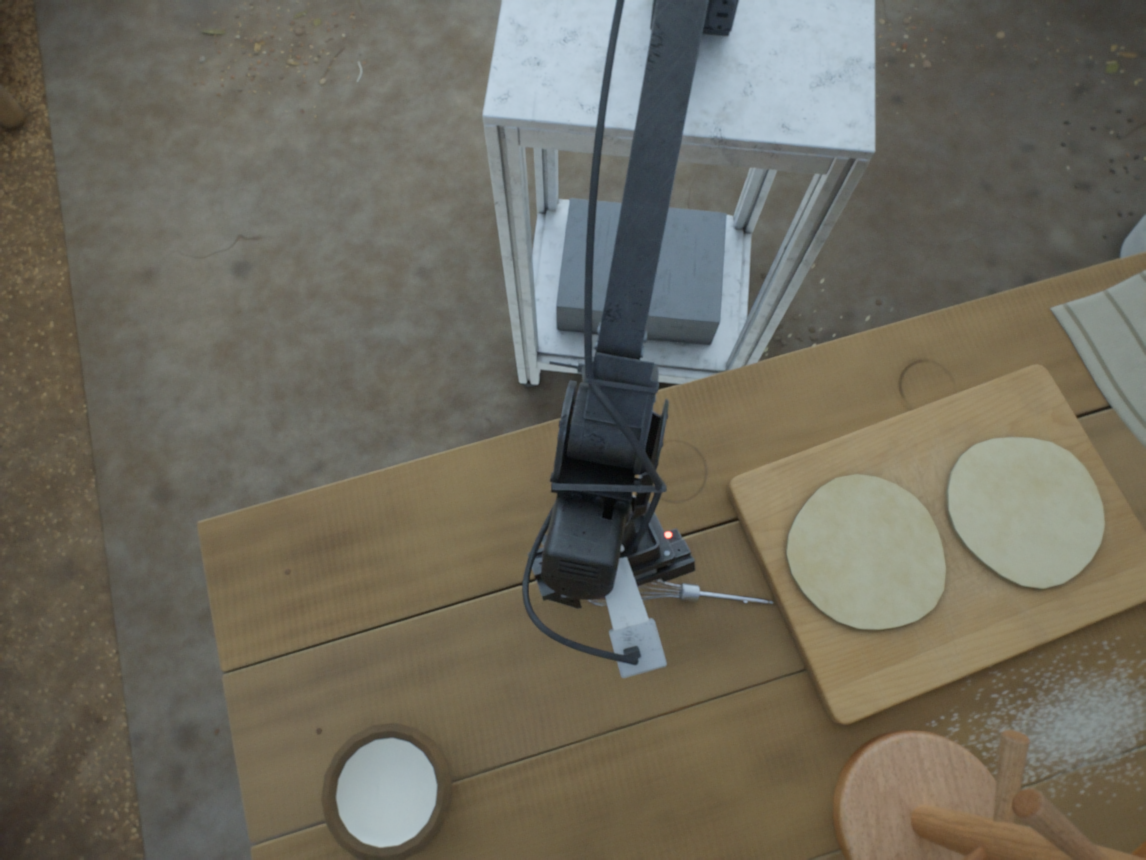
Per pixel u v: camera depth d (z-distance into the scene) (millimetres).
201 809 1533
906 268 1869
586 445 606
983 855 598
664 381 1674
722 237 1612
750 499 829
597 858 750
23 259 1894
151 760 1559
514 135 996
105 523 1700
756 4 1016
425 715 788
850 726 784
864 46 996
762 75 984
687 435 873
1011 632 788
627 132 967
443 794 715
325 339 1824
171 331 1832
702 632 810
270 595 825
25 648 1628
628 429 575
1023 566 801
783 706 790
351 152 1973
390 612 819
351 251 1891
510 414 1767
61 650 1626
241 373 1800
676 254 1601
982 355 900
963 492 824
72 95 2029
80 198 1938
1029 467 831
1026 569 800
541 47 998
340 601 822
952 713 787
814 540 810
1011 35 2068
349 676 800
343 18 2097
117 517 1703
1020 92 2015
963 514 817
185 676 1606
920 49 2057
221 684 1601
